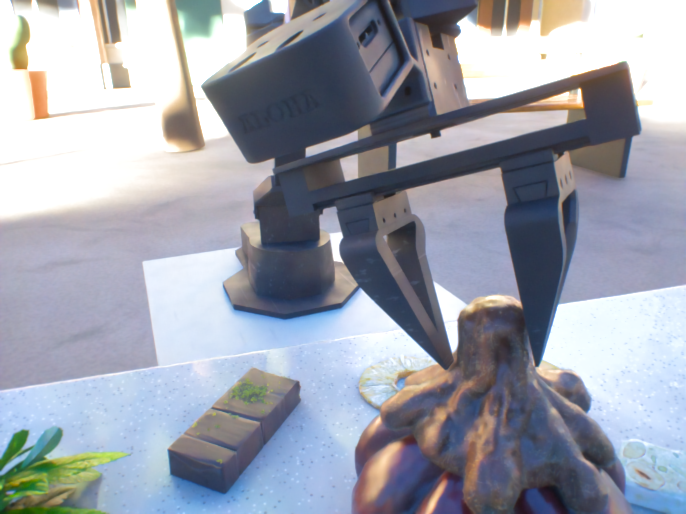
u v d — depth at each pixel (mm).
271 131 139
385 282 234
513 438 221
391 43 149
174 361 632
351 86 126
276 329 701
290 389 403
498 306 231
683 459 336
